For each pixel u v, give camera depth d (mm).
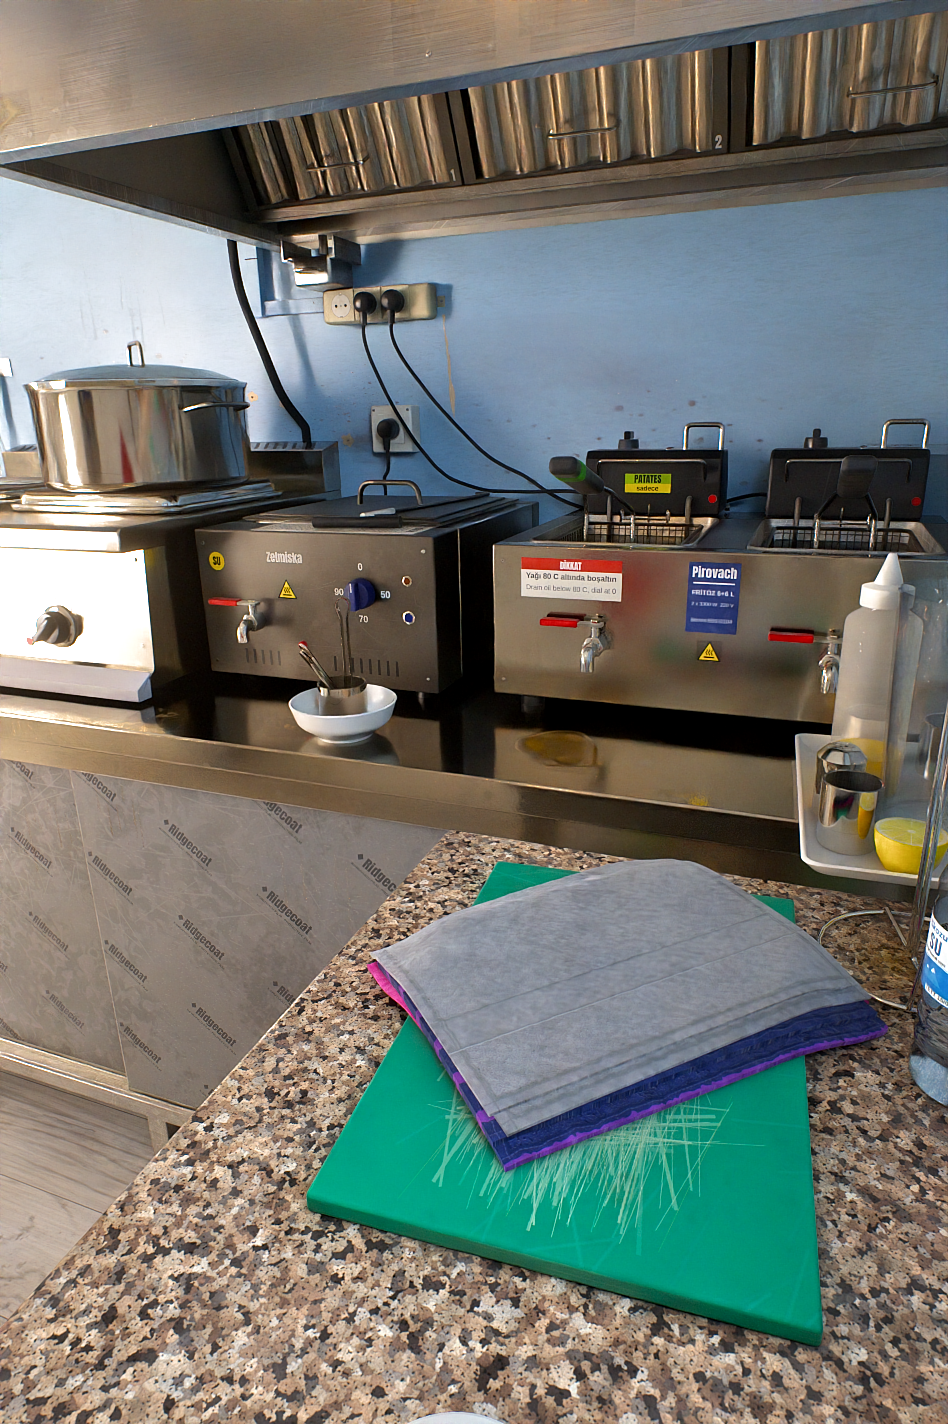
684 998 586
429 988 602
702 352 1394
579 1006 581
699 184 1318
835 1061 568
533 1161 481
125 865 1247
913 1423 365
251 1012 1247
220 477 1403
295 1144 512
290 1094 550
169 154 1313
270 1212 469
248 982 1230
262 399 1703
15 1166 1540
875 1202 467
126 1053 1383
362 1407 376
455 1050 543
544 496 1560
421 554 1141
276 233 1527
